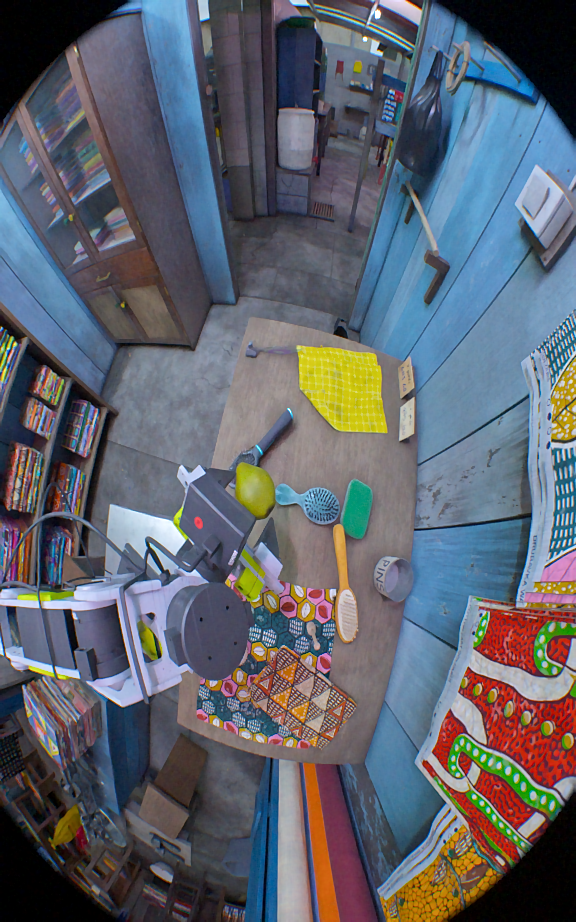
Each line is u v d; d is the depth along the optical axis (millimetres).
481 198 208
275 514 532
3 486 531
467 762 92
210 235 1043
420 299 579
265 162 1336
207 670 122
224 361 1458
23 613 99
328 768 448
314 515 514
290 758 394
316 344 627
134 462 1317
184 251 1018
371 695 433
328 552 514
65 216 427
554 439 97
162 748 903
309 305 1566
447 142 248
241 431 572
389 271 890
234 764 914
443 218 382
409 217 604
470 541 302
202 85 323
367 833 209
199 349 1484
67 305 861
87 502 1254
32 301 569
